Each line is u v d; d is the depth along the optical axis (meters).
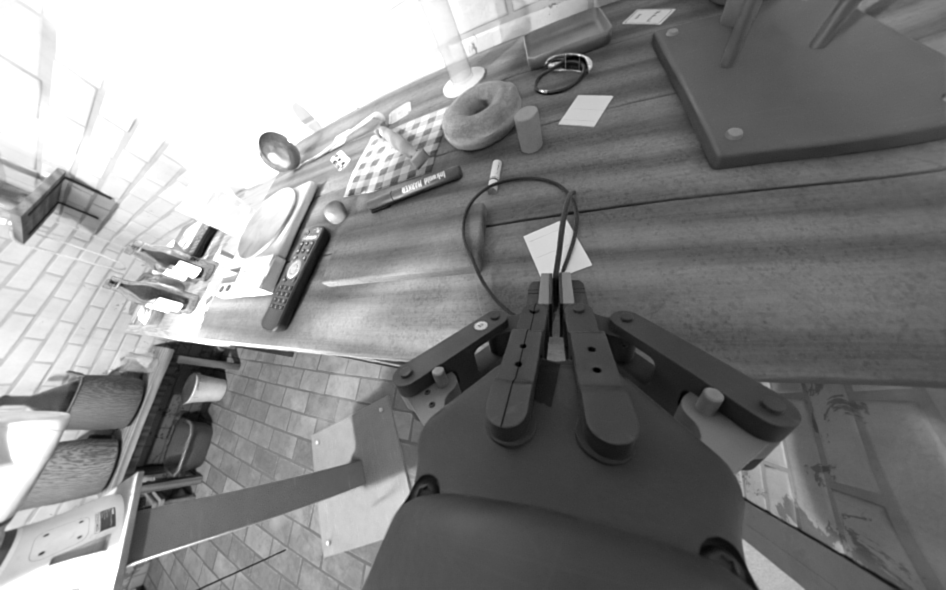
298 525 1.053
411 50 0.410
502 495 0.054
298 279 0.304
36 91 0.481
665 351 0.077
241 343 0.338
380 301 0.254
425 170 0.310
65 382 1.136
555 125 0.254
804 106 0.145
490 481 0.057
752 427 0.055
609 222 0.189
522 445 0.063
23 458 0.318
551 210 0.215
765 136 0.149
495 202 0.244
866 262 0.116
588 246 0.189
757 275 0.138
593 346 0.079
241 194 0.803
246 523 0.592
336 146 0.469
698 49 0.200
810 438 0.309
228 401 1.620
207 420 1.649
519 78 0.315
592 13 0.297
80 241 1.199
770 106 0.155
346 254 0.287
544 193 0.225
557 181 0.224
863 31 0.146
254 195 0.731
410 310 0.234
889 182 0.123
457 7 0.349
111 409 1.095
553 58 0.281
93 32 0.376
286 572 0.985
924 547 0.193
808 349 0.116
